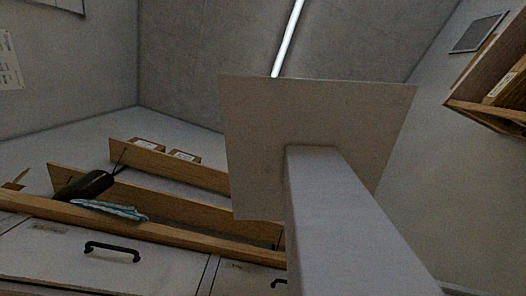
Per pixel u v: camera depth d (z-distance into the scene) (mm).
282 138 315
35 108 1214
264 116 295
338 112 293
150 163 1289
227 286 447
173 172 1330
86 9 1263
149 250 449
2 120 1078
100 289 358
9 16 968
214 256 496
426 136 1607
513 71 780
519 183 985
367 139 318
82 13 1258
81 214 430
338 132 311
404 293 111
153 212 1039
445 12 1778
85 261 385
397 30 1846
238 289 451
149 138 1703
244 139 315
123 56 1753
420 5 1748
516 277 891
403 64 2003
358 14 1777
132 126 1764
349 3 1734
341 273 120
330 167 251
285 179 287
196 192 1352
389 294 110
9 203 401
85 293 358
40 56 1148
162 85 2081
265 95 278
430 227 1333
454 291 796
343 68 2016
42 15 1093
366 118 299
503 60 917
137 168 1309
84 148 1303
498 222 1012
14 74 1059
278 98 281
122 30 1648
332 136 314
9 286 329
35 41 1101
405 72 2045
